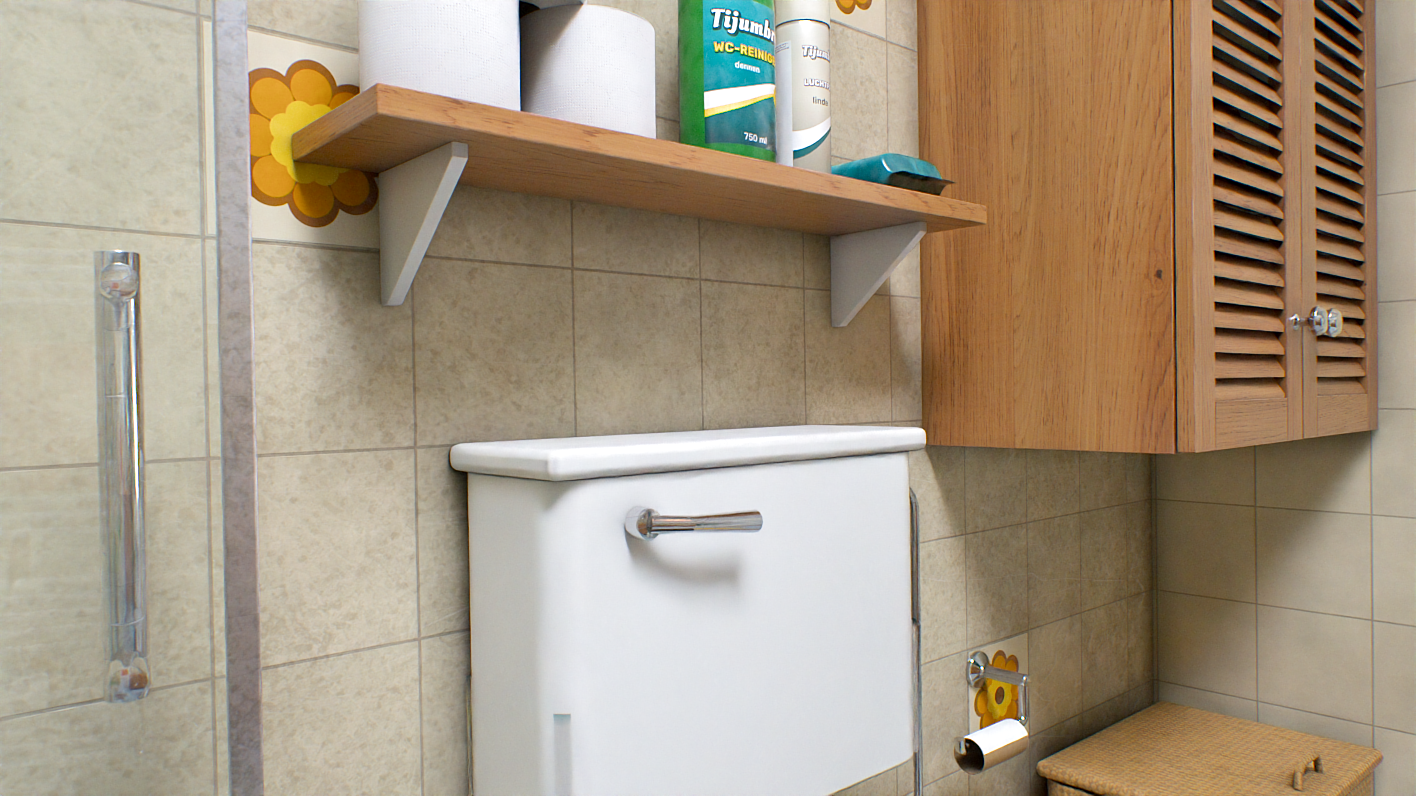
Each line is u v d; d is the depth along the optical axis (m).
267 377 0.684
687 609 0.744
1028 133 1.077
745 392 0.993
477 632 0.750
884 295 1.143
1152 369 0.981
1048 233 1.062
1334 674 1.416
